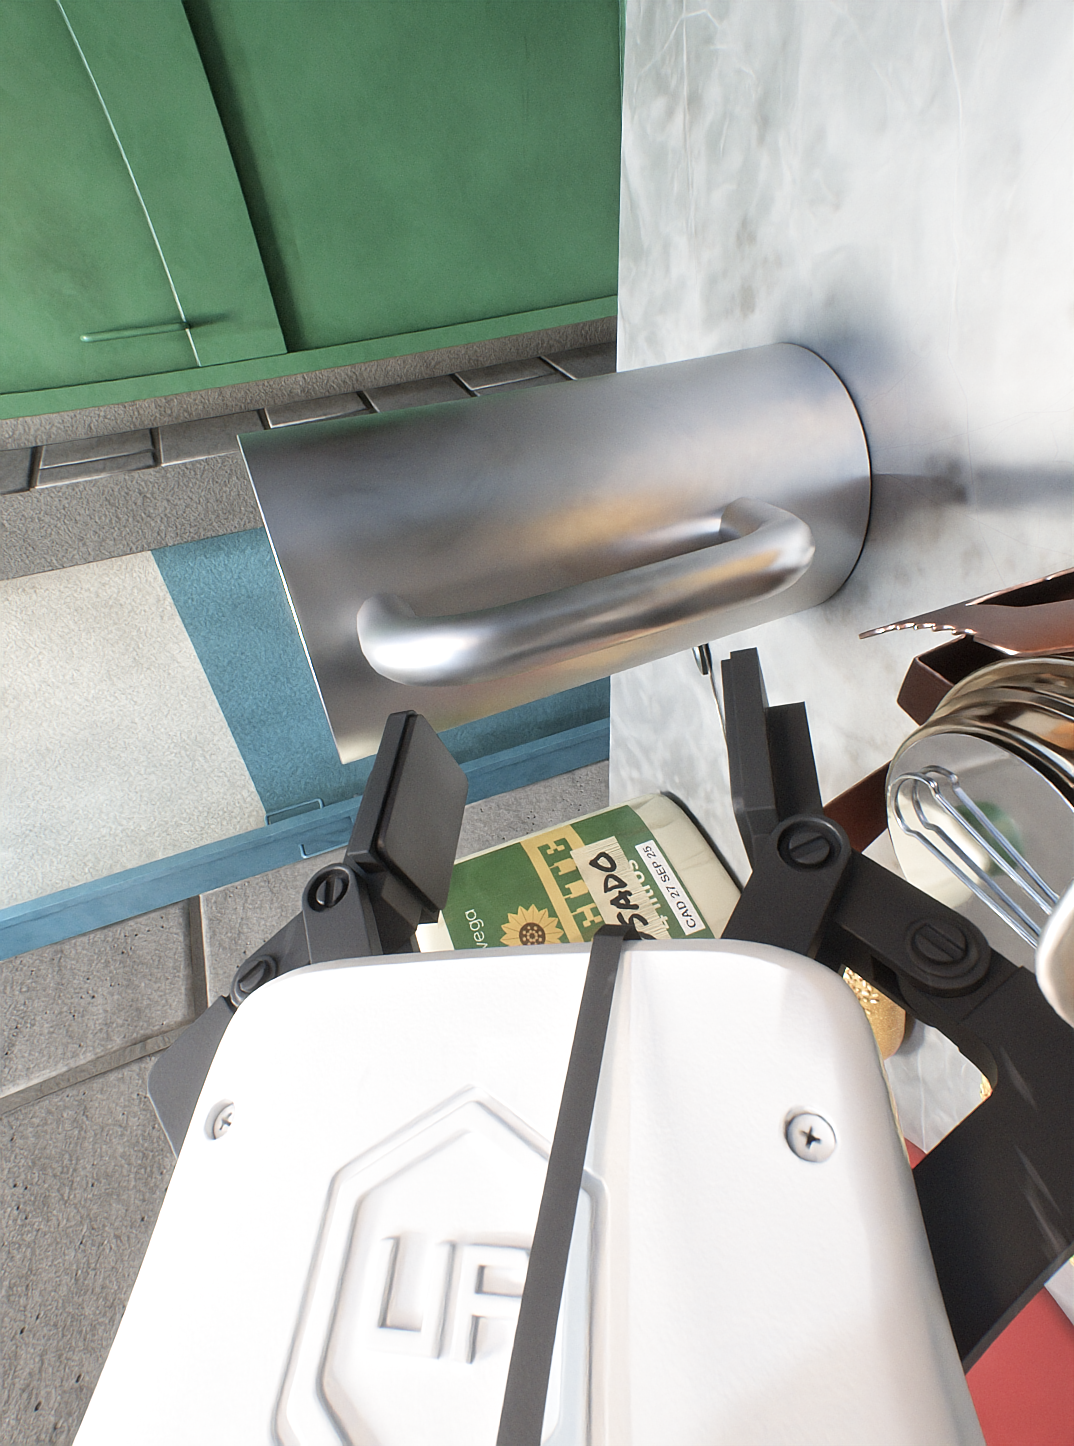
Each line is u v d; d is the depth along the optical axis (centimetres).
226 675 188.5
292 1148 10.7
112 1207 48.3
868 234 21.1
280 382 154.3
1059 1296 27.3
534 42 124.5
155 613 173.1
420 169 125.6
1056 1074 10.1
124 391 123.2
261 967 15.4
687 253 28.7
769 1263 8.1
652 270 31.2
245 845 193.0
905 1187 8.5
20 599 161.6
